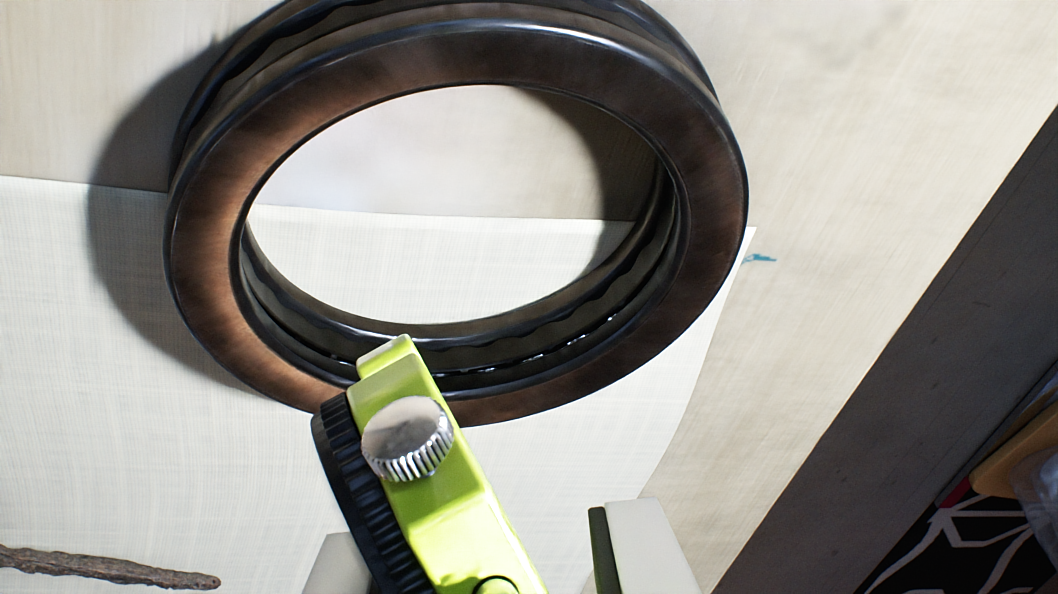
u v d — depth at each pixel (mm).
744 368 376
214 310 282
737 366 375
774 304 355
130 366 332
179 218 259
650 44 251
